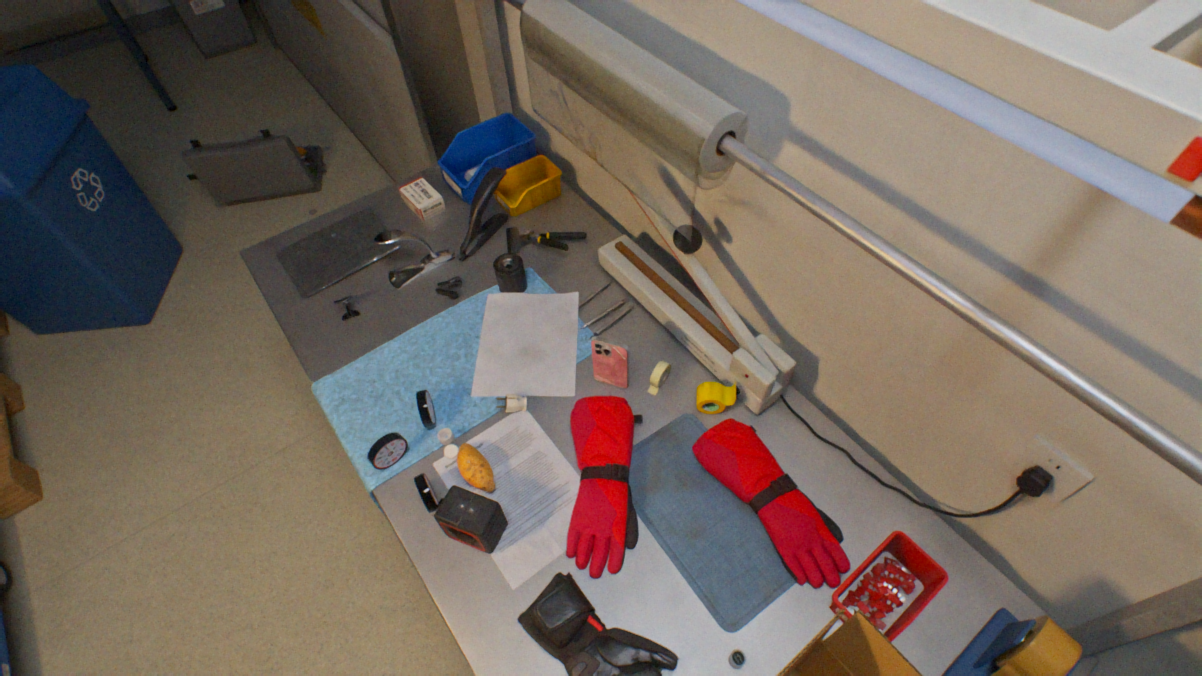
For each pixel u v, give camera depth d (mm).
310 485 2018
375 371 1319
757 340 1209
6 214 1927
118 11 3738
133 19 3796
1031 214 741
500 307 1423
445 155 1657
